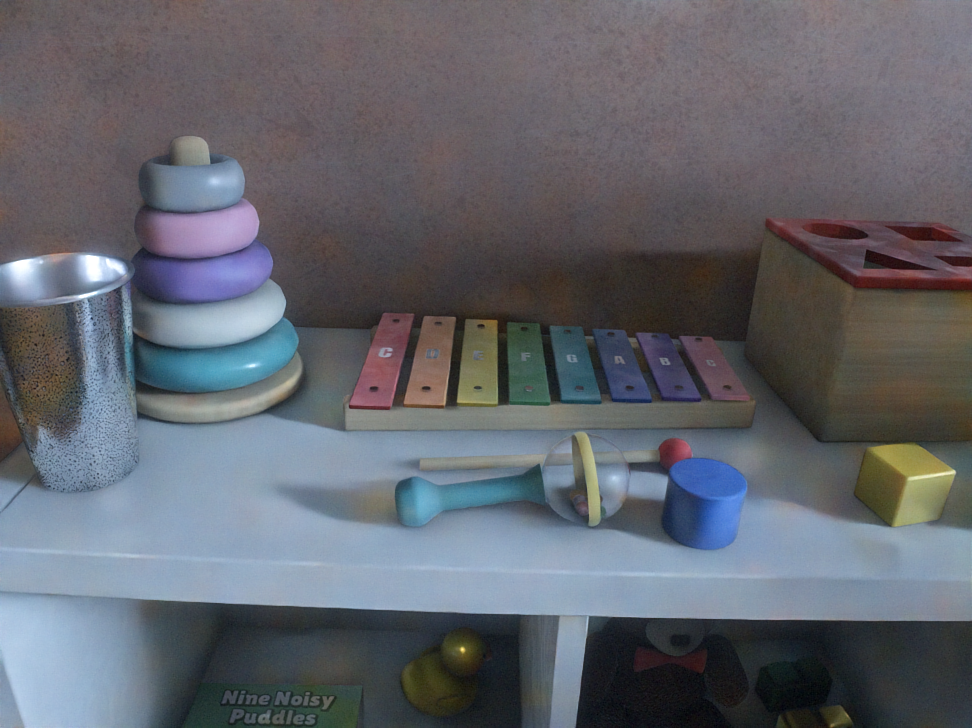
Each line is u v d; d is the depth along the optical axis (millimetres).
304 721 671
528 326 626
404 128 631
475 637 721
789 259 569
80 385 413
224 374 514
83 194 656
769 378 604
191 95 621
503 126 630
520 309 695
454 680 716
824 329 516
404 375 602
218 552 401
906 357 501
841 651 780
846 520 443
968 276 485
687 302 690
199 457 485
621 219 660
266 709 681
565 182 648
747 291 685
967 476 489
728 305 691
